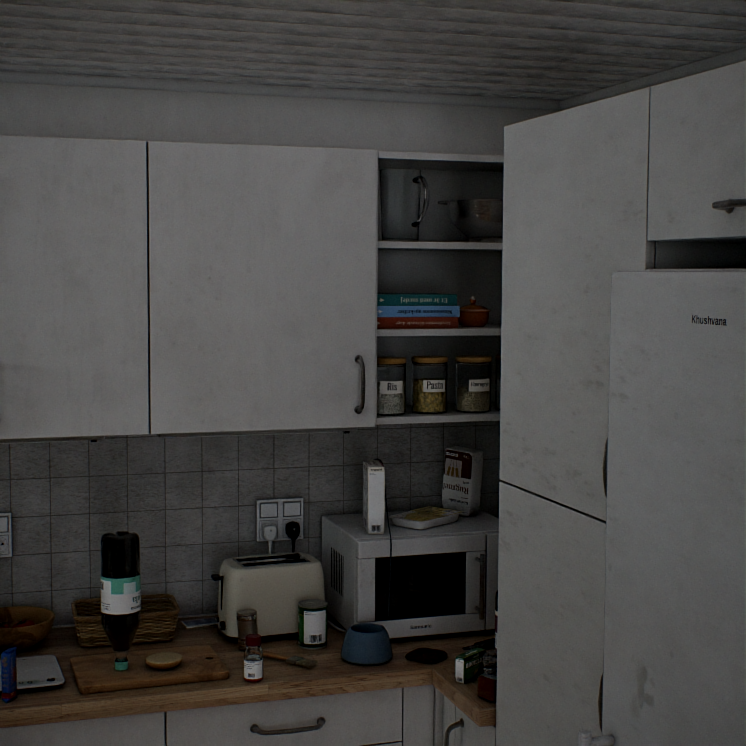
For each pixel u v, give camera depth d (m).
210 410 3.056
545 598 2.475
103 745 2.806
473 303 3.450
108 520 3.343
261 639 3.199
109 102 3.272
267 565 3.223
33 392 2.925
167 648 3.083
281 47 2.796
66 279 2.928
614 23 2.506
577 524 2.337
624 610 2.025
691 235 1.948
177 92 3.323
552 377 2.427
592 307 2.265
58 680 2.837
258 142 3.400
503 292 2.645
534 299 2.499
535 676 2.526
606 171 2.206
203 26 2.563
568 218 2.350
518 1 2.311
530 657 2.547
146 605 3.330
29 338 2.913
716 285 1.757
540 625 2.499
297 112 3.427
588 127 2.267
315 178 3.093
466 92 3.471
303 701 2.943
